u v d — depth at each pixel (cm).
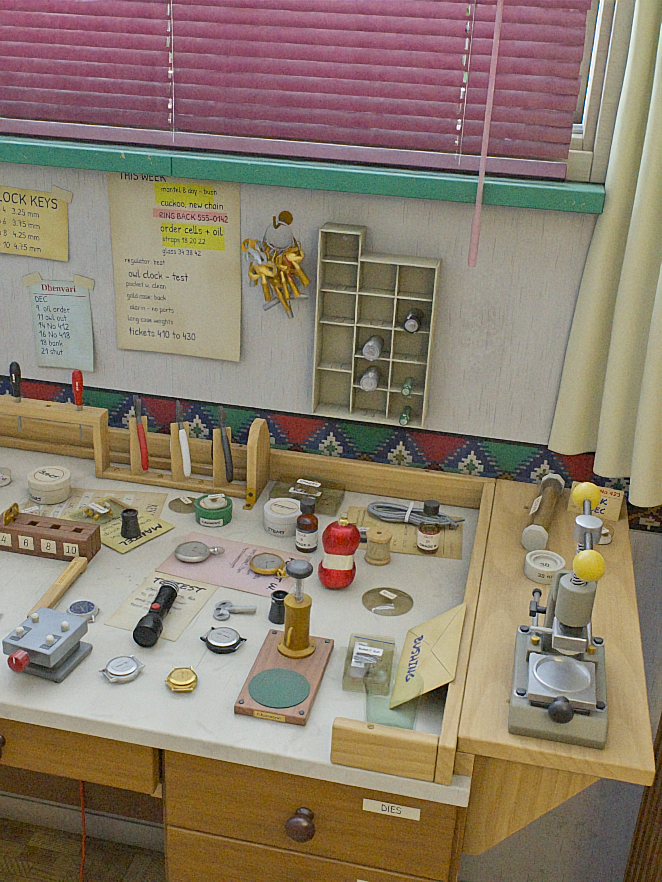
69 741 115.9
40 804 213.9
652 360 133.2
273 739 111.0
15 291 167.3
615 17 131.3
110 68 144.6
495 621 124.4
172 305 162.0
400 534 153.4
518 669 110.9
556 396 154.6
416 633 127.8
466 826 117.6
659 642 167.7
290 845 114.7
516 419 157.4
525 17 130.3
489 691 112.0
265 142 144.2
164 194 155.0
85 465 169.9
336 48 137.1
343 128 141.1
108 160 147.0
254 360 163.0
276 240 154.2
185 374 166.7
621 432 145.6
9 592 134.6
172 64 142.2
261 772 111.2
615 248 140.5
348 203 149.6
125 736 112.6
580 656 113.6
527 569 133.8
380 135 140.2
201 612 132.4
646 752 104.2
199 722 112.9
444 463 163.1
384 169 142.6
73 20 143.0
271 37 138.0
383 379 159.1
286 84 140.1
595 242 141.1
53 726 114.4
